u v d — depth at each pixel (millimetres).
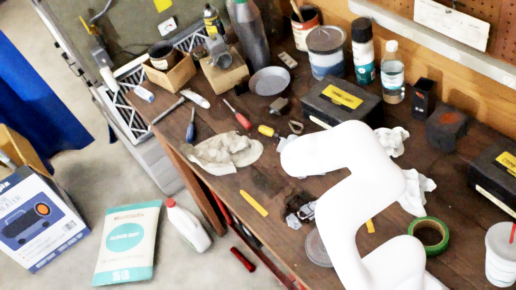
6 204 2320
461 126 1348
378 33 1596
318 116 1554
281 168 1521
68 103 3546
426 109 1462
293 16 1815
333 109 1514
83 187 2979
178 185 2765
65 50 2321
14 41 4289
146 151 2487
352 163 855
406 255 946
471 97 1429
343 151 856
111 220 2676
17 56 2521
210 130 1697
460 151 1415
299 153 968
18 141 2461
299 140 987
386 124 1539
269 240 1369
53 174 2987
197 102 1774
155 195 2811
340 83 1579
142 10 2159
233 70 1757
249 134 1643
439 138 1396
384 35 1577
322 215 836
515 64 1224
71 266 2628
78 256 2659
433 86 1420
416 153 1445
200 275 2420
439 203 1325
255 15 1650
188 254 2512
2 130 2525
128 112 2380
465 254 1221
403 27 1433
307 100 1564
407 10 1417
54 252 2659
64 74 3792
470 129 1456
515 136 1383
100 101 2542
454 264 1211
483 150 1400
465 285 1173
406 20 1438
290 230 1375
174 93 1866
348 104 1513
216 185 1536
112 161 3065
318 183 1455
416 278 988
